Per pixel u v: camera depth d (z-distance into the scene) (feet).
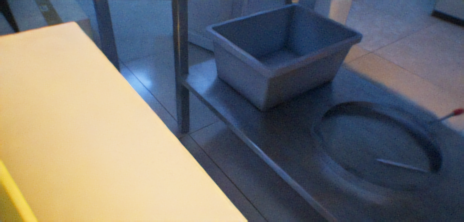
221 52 3.239
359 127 3.021
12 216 0.348
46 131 0.586
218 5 5.136
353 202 2.366
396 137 2.943
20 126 0.591
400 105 3.327
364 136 2.928
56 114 0.623
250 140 2.800
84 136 0.582
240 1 4.858
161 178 0.520
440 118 3.097
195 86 3.372
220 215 0.475
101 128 0.601
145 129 0.605
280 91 3.043
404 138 2.939
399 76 5.421
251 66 2.804
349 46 3.205
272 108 3.163
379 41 6.396
